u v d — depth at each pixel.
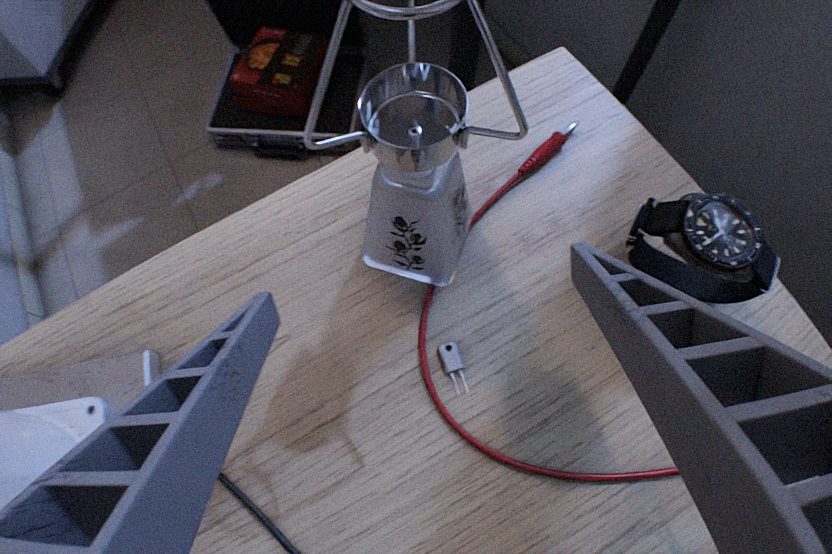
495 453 0.230
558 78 0.318
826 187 0.702
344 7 0.118
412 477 0.232
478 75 1.397
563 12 1.096
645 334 0.081
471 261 0.273
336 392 0.251
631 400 0.237
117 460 0.087
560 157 0.294
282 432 0.245
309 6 1.219
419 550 0.219
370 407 0.246
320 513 0.228
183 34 1.578
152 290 0.282
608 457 0.227
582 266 0.115
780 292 0.250
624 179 0.285
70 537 0.077
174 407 0.102
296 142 1.282
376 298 0.269
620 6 0.928
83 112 1.483
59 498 0.074
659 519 0.214
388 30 1.497
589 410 0.237
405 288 0.269
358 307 0.267
